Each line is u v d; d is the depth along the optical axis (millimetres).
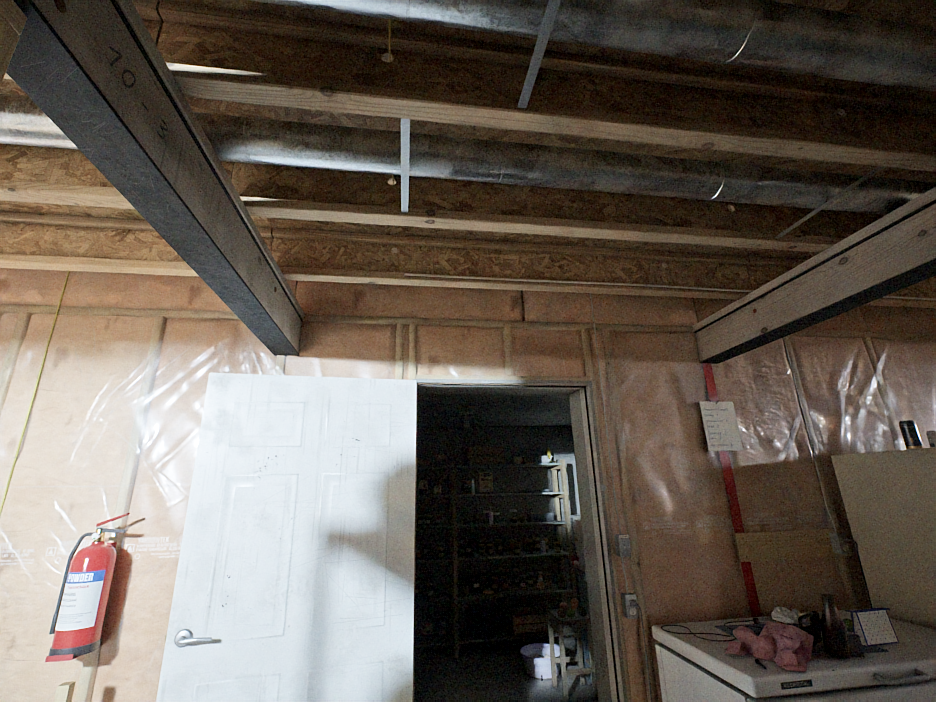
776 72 1300
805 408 2634
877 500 2229
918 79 1088
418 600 4131
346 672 1816
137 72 887
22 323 2119
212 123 1224
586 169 1395
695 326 2658
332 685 1788
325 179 1570
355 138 1282
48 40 684
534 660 3576
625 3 918
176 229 1174
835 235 1862
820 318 1950
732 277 2321
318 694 1768
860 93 1361
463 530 4724
